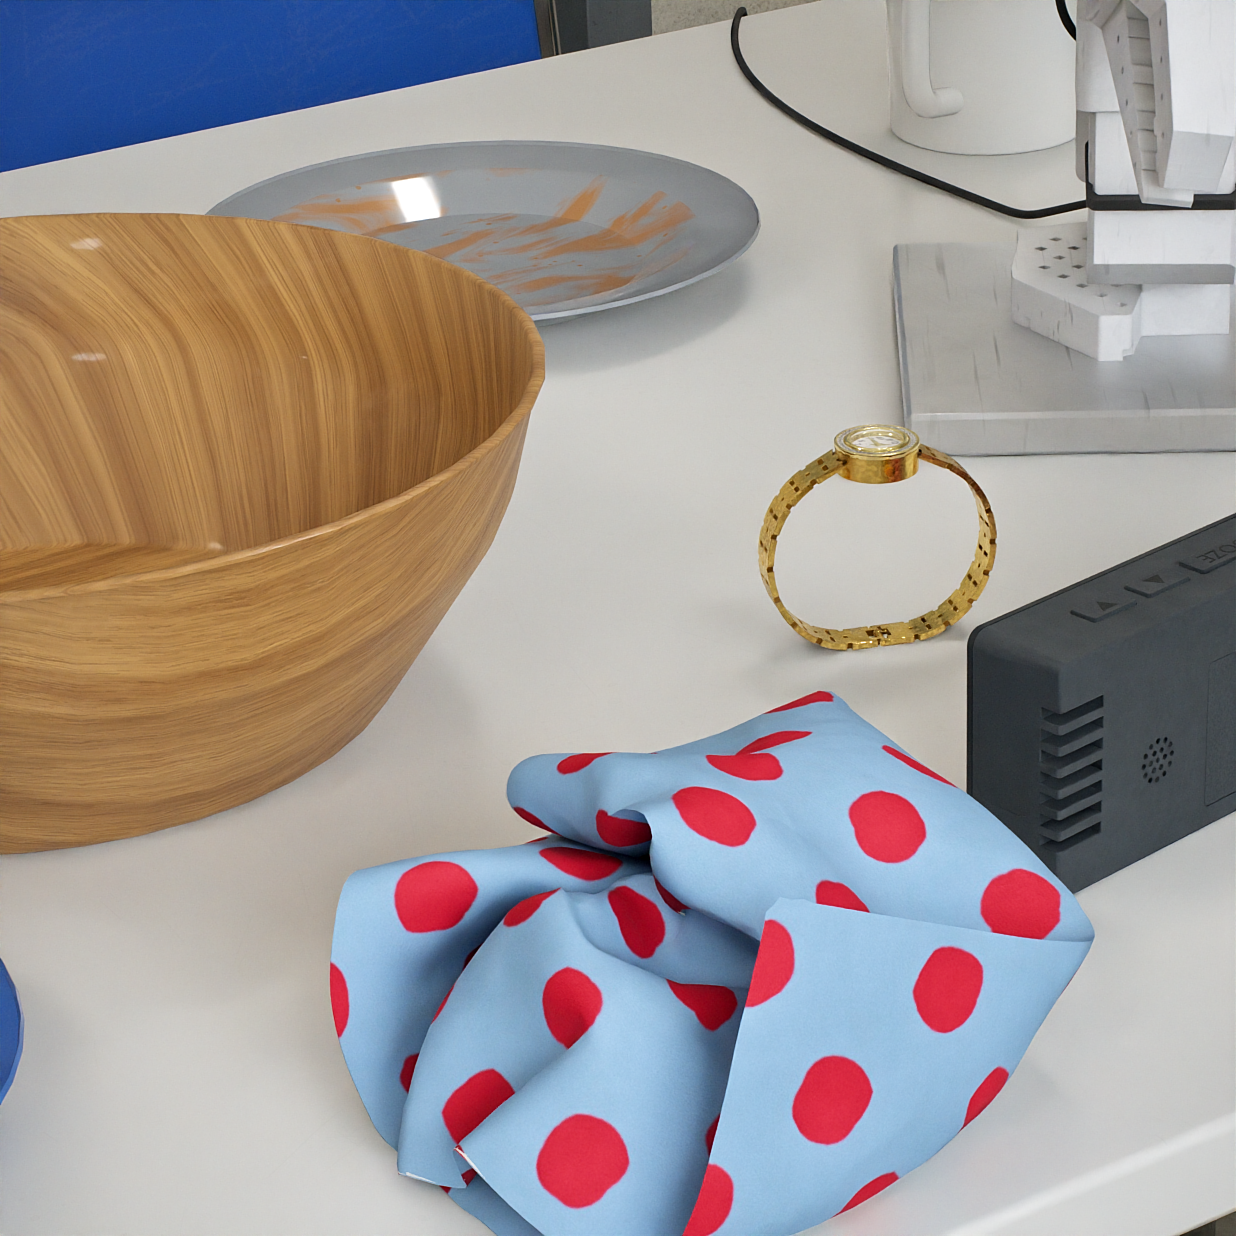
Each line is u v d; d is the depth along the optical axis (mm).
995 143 1408
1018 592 1040
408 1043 807
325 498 1062
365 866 905
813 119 1463
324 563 872
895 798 810
